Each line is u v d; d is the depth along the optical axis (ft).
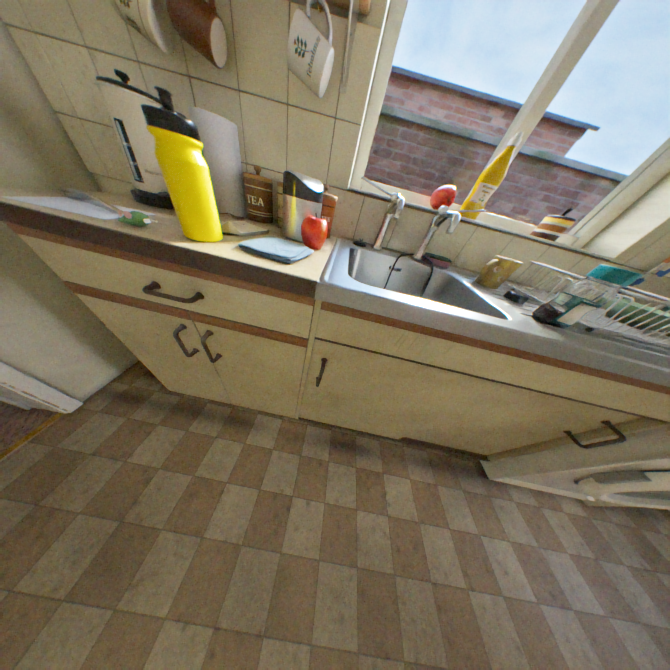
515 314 1.277
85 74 1.630
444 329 1.085
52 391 2.277
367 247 2.153
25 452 2.125
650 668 1.858
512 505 2.762
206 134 1.474
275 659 1.501
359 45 1.338
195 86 1.587
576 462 2.079
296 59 1.235
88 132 1.911
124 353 3.058
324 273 1.094
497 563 2.228
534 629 1.897
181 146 0.811
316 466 2.624
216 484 2.254
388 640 1.674
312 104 1.563
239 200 1.877
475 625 1.839
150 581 1.655
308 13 1.144
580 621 2.005
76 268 1.286
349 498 2.419
